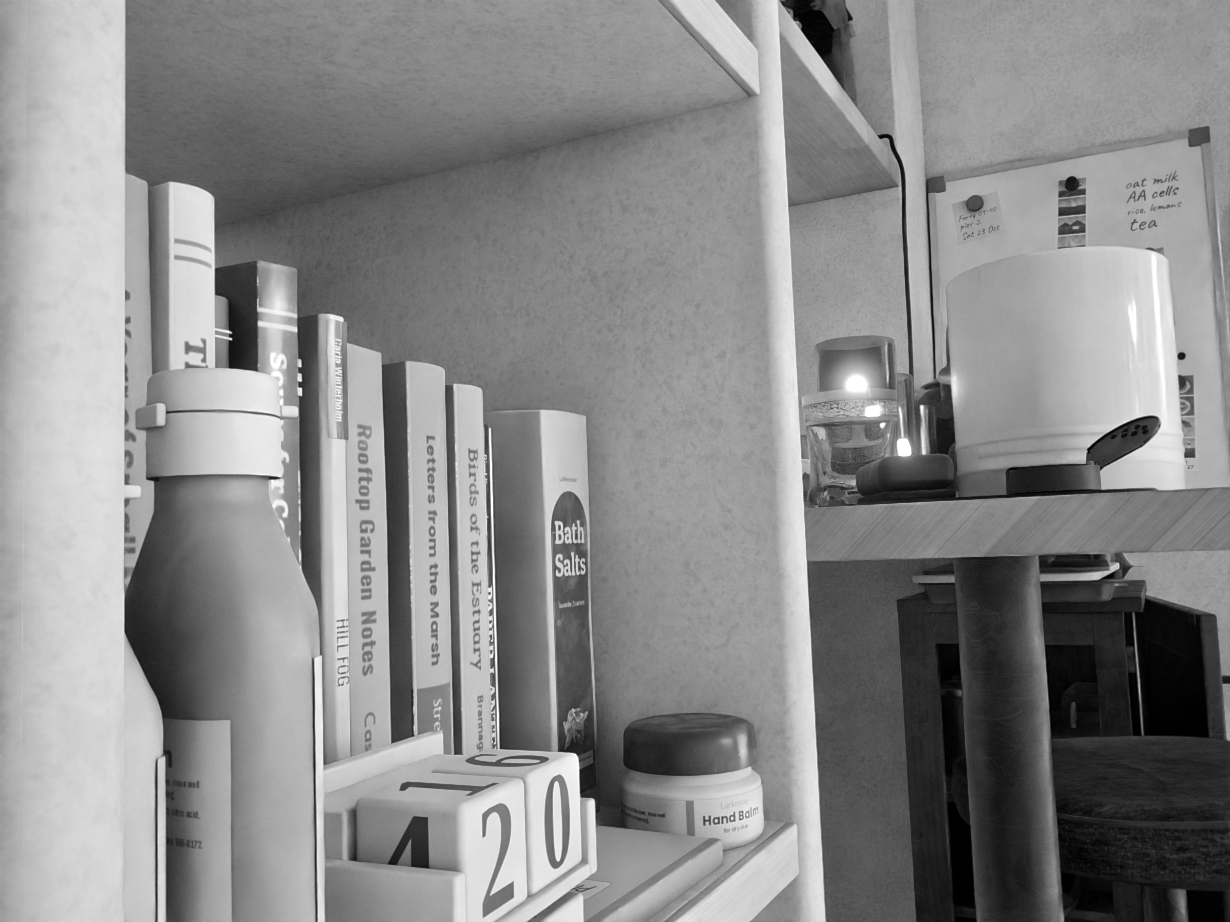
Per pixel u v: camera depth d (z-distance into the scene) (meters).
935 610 1.359
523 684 0.464
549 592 0.463
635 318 0.512
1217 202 1.632
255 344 0.322
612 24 0.416
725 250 0.492
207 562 0.224
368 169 0.563
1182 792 0.861
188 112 0.483
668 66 0.455
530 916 0.280
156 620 0.225
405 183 0.583
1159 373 0.722
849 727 1.620
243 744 0.216
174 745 0.218
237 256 0.640
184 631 0.219
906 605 1.376
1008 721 0.746
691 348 0.497
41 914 0.150
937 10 1.849
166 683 0.221
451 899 0.248
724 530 0.484
